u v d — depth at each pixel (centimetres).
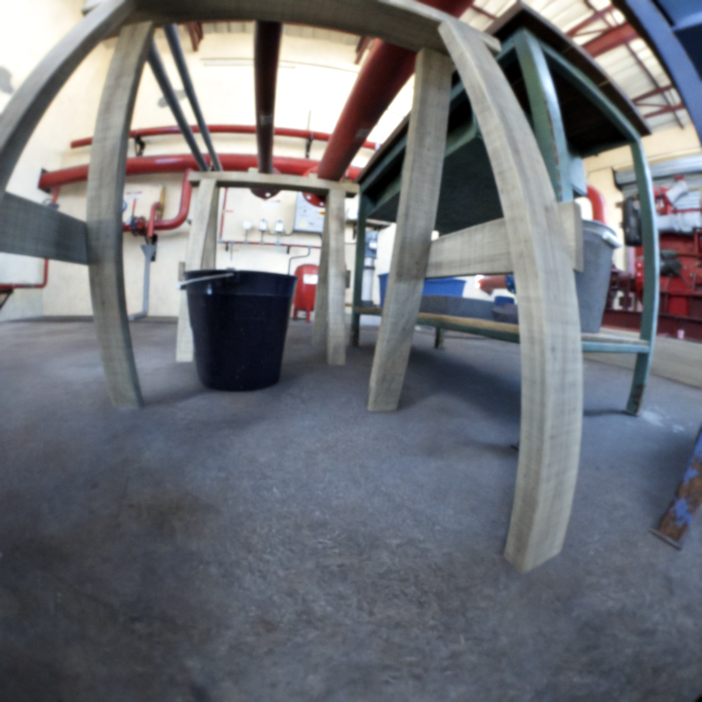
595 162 381.3
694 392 64.8
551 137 30.5
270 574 17.9
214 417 47.3
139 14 17.2
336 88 276.9
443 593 16.3
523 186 20.1
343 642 12.4
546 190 21.2
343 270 102.8
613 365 129.6
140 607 11.5
